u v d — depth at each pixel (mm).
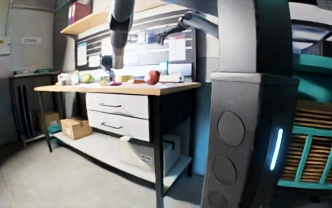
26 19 1844
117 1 420
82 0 1859
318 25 669
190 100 1386
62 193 1105
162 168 884
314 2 393
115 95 876
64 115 2514
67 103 2471
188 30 1231
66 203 1001
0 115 1721
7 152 1588
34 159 1564
